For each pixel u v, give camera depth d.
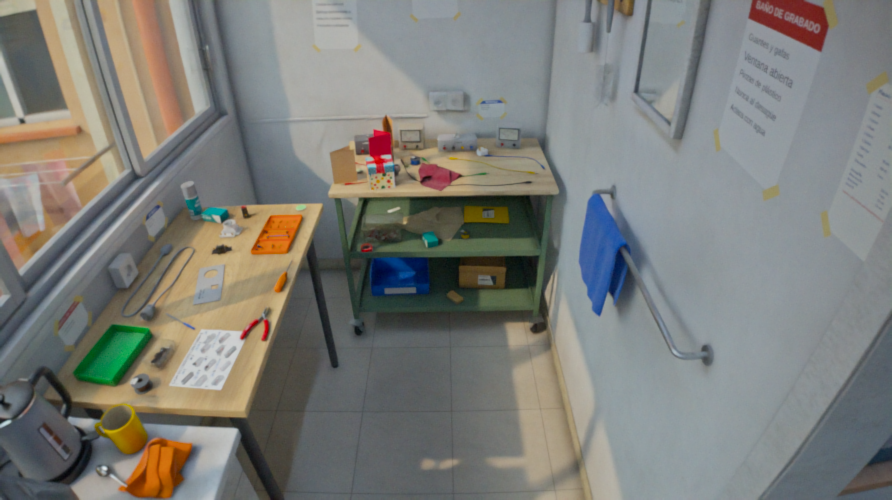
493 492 1.842
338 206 2.122
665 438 1.140
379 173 2.041
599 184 1.666
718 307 0.912
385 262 2.703
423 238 2.373
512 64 2.343
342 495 1.834
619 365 1.485
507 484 1.869
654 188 1.211
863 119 0.528
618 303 1.496
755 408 0.778
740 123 0.814
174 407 1.119
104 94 1.525
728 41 0.830
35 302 1.165
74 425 1.032
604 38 1.537
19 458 0.849
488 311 2.710
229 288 1.498
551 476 1.891
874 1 0.484
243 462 1.943
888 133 0.489
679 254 1.081
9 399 0.843
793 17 0.641
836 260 0.593
